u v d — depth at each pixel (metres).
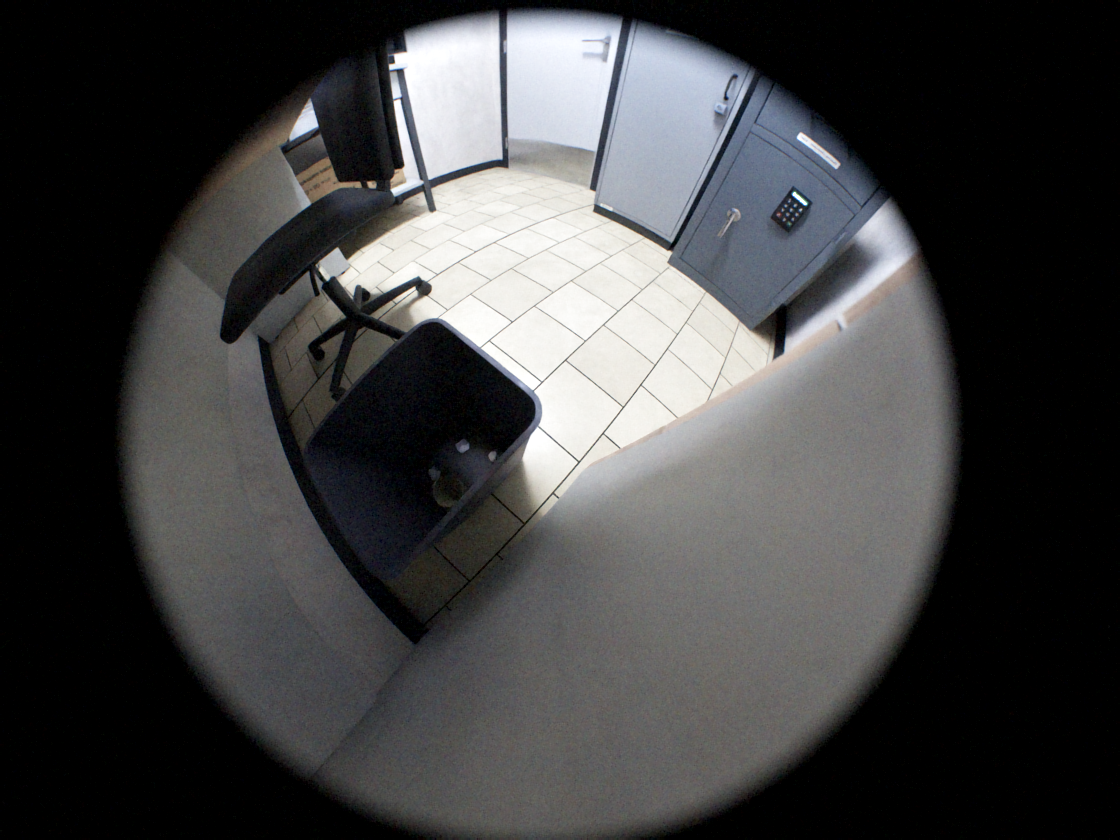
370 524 0.259
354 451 0.322
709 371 0.681
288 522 0.325
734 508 0.061
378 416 0.327
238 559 0.136
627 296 0.748
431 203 0.866
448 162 0.955
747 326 0.766
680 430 0.162
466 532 0.517
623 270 0.795
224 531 0.136
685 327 0.728
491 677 0.086
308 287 0.654
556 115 0.639
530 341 0.665
